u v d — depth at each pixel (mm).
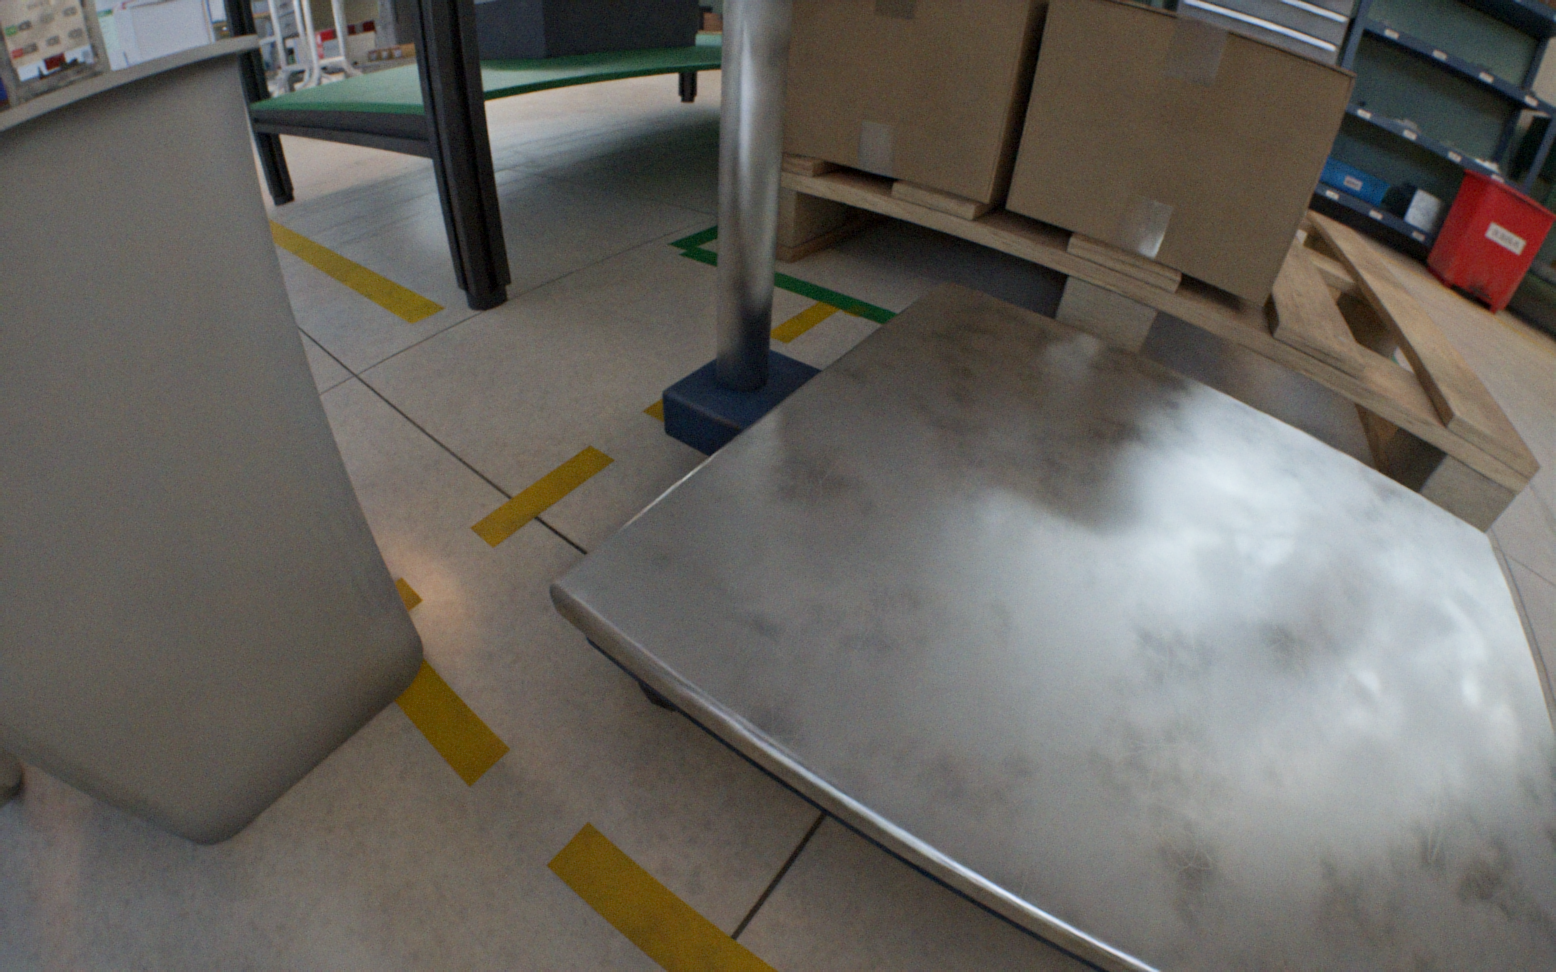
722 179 335
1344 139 2011
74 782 148
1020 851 182
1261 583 278
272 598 211
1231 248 482
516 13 884
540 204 959
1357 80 1828
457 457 466
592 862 257
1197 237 498
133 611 156
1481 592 275
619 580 261
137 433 140
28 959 143
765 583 266
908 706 225
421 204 982
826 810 250
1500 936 125
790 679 231
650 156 1234
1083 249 557
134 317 126
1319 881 162
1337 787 190
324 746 266
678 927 238
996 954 232
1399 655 240
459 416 504
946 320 469
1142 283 539
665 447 487
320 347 591
